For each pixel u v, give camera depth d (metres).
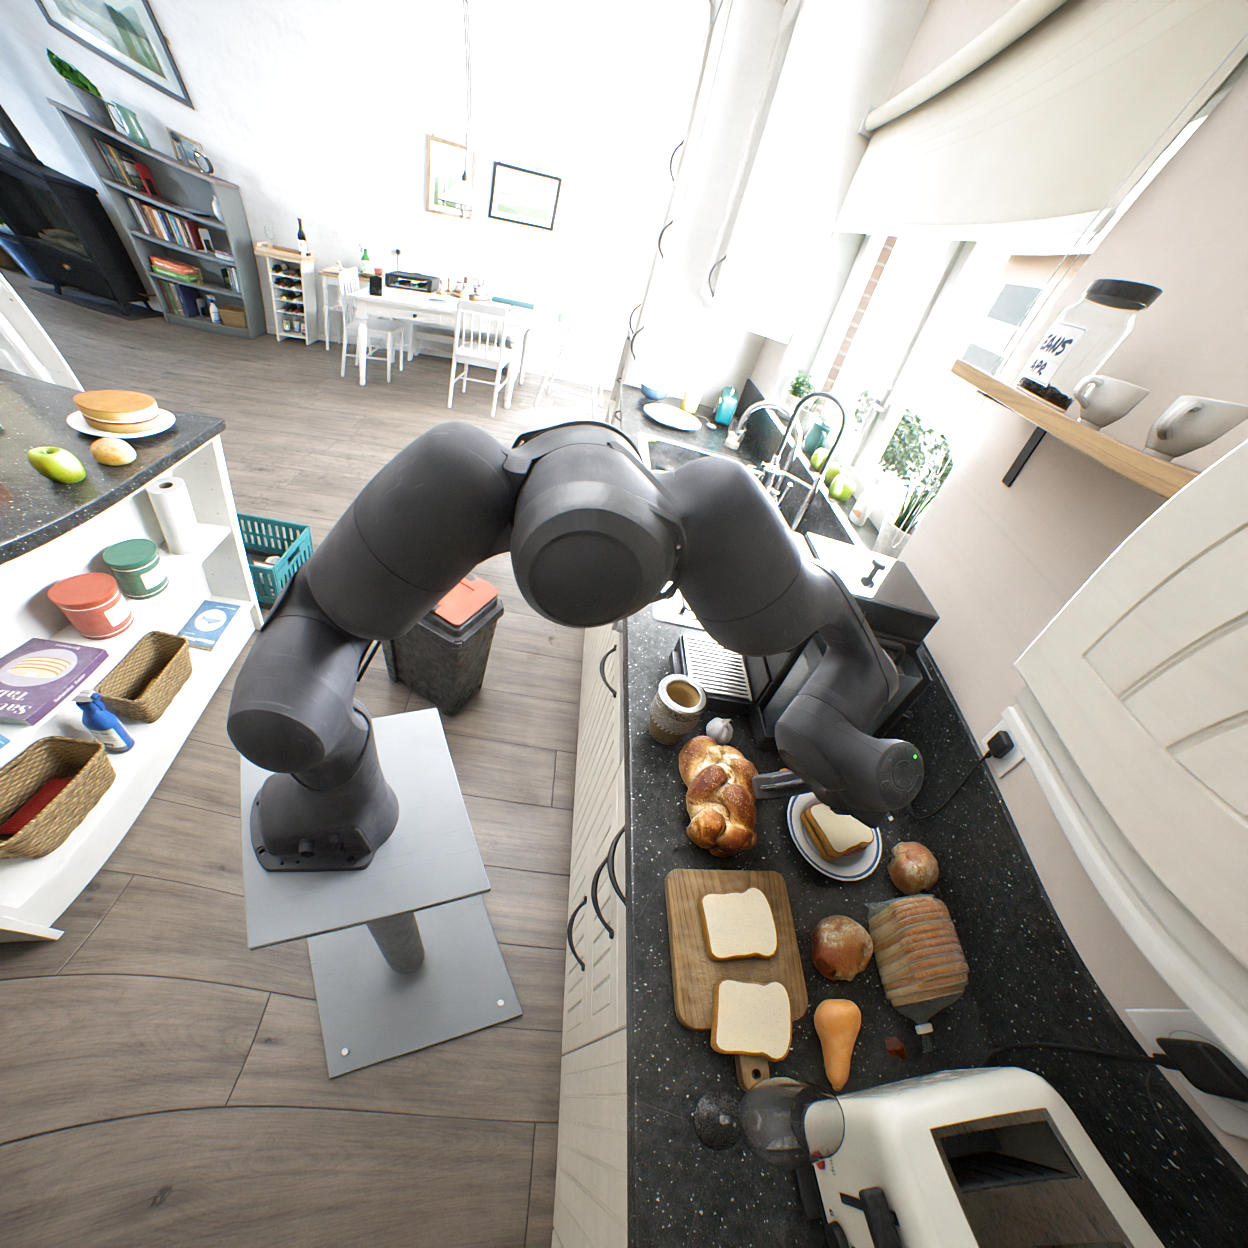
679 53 2.433
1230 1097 0.448
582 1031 0.950
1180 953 0.282
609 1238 0.556
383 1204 0.930
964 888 0.786
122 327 3.839
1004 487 0.852
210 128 3.545
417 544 0.360
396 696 1.940
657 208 3.974
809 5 1.285
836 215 1.606
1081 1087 0.544
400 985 1.251
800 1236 0.464
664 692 0.879
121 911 1.157
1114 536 0.629
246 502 2.522
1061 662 0.378
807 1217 0.463
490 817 1.705
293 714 0.400
